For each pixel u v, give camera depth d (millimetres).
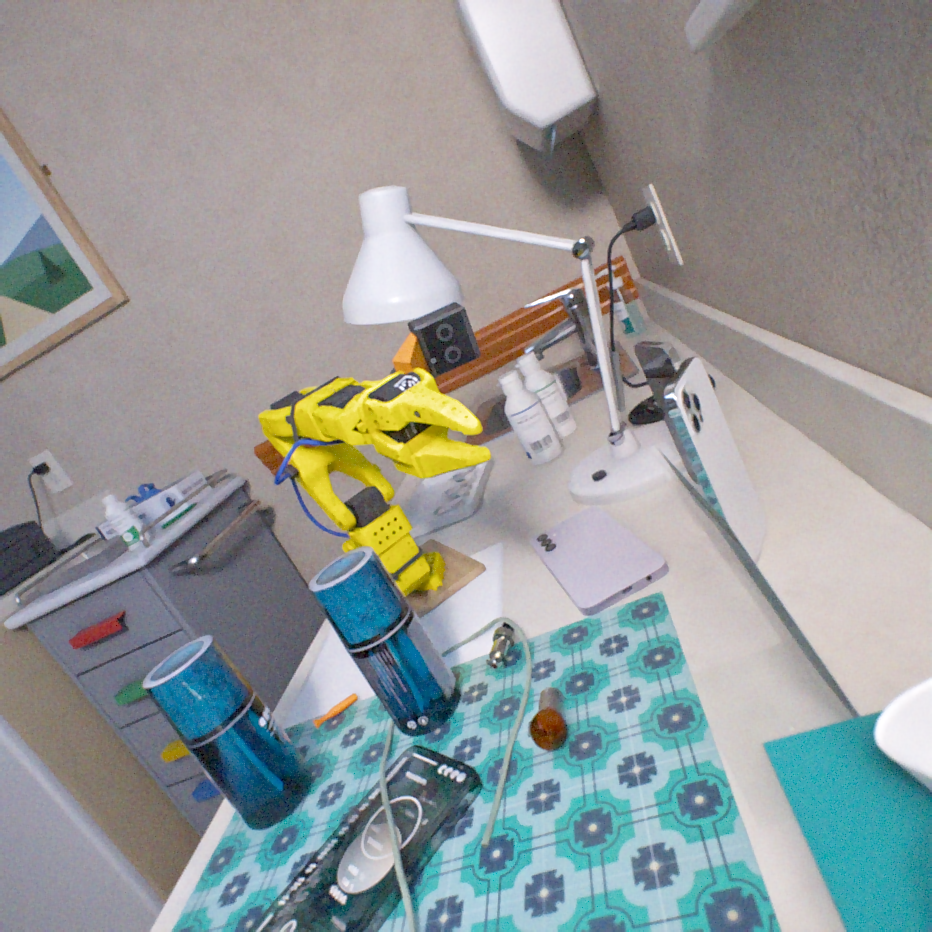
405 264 646
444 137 1341
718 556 478
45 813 1364
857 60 291
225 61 1341
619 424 687
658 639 422
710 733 336
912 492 397
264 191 1423
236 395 1607
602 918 279
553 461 856
